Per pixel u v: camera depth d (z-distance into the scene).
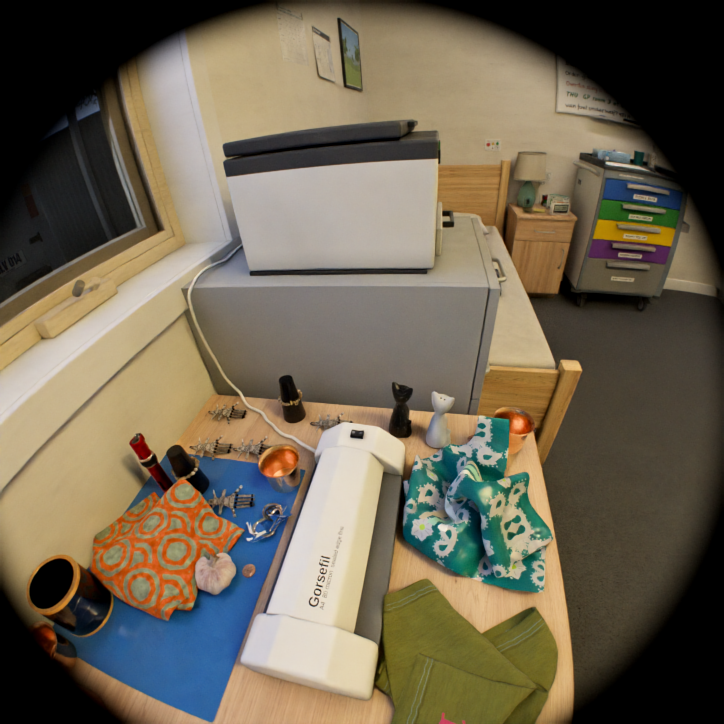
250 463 0.637
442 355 0.647
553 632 0.380
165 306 0.641
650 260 2.035
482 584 0.439
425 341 0.636
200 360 0.788
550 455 1.456
